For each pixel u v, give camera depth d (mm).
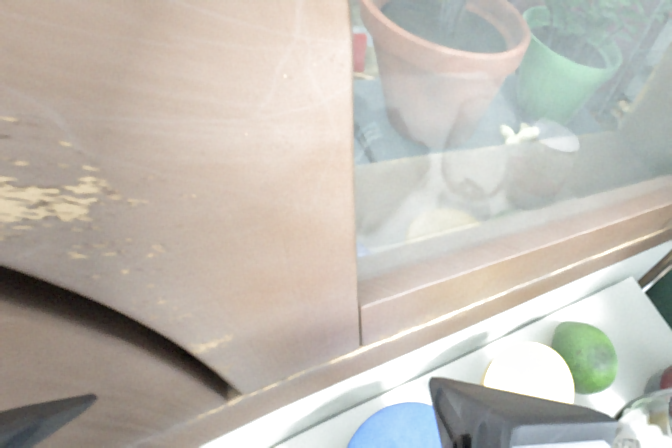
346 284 159
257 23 73
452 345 348
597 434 87
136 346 132
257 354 165
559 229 261
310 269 138
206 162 89
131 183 88
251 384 184
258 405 208
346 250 141
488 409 87
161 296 116
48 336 116
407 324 230
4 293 106
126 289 110
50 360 123
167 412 170
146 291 113
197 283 117
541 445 79
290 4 73
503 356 317
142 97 77
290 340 170
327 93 88
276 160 95
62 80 75
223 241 108
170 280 112
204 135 84
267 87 81
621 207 300
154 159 86
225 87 79
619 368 457
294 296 145
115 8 70
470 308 267
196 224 100
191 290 118
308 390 228
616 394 437
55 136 80
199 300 123
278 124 88
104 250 99
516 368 315
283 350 174
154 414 167
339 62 84
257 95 82
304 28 76
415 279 202
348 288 162
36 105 77
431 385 121
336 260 142
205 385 168
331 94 89
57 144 81
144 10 70
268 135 89
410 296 202
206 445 238
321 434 313
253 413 213
